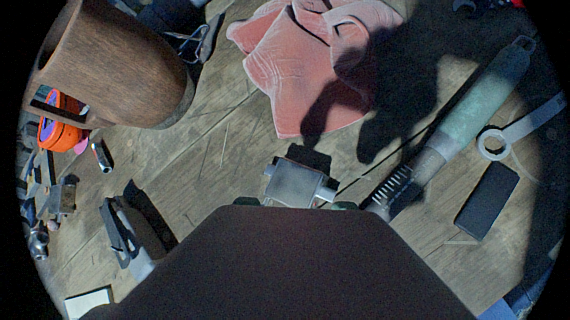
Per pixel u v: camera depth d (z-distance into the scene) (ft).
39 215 1.359
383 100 0.845
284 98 0.869
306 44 0.825
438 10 0.850
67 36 0.584
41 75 0.619
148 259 0.858
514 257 0.621
